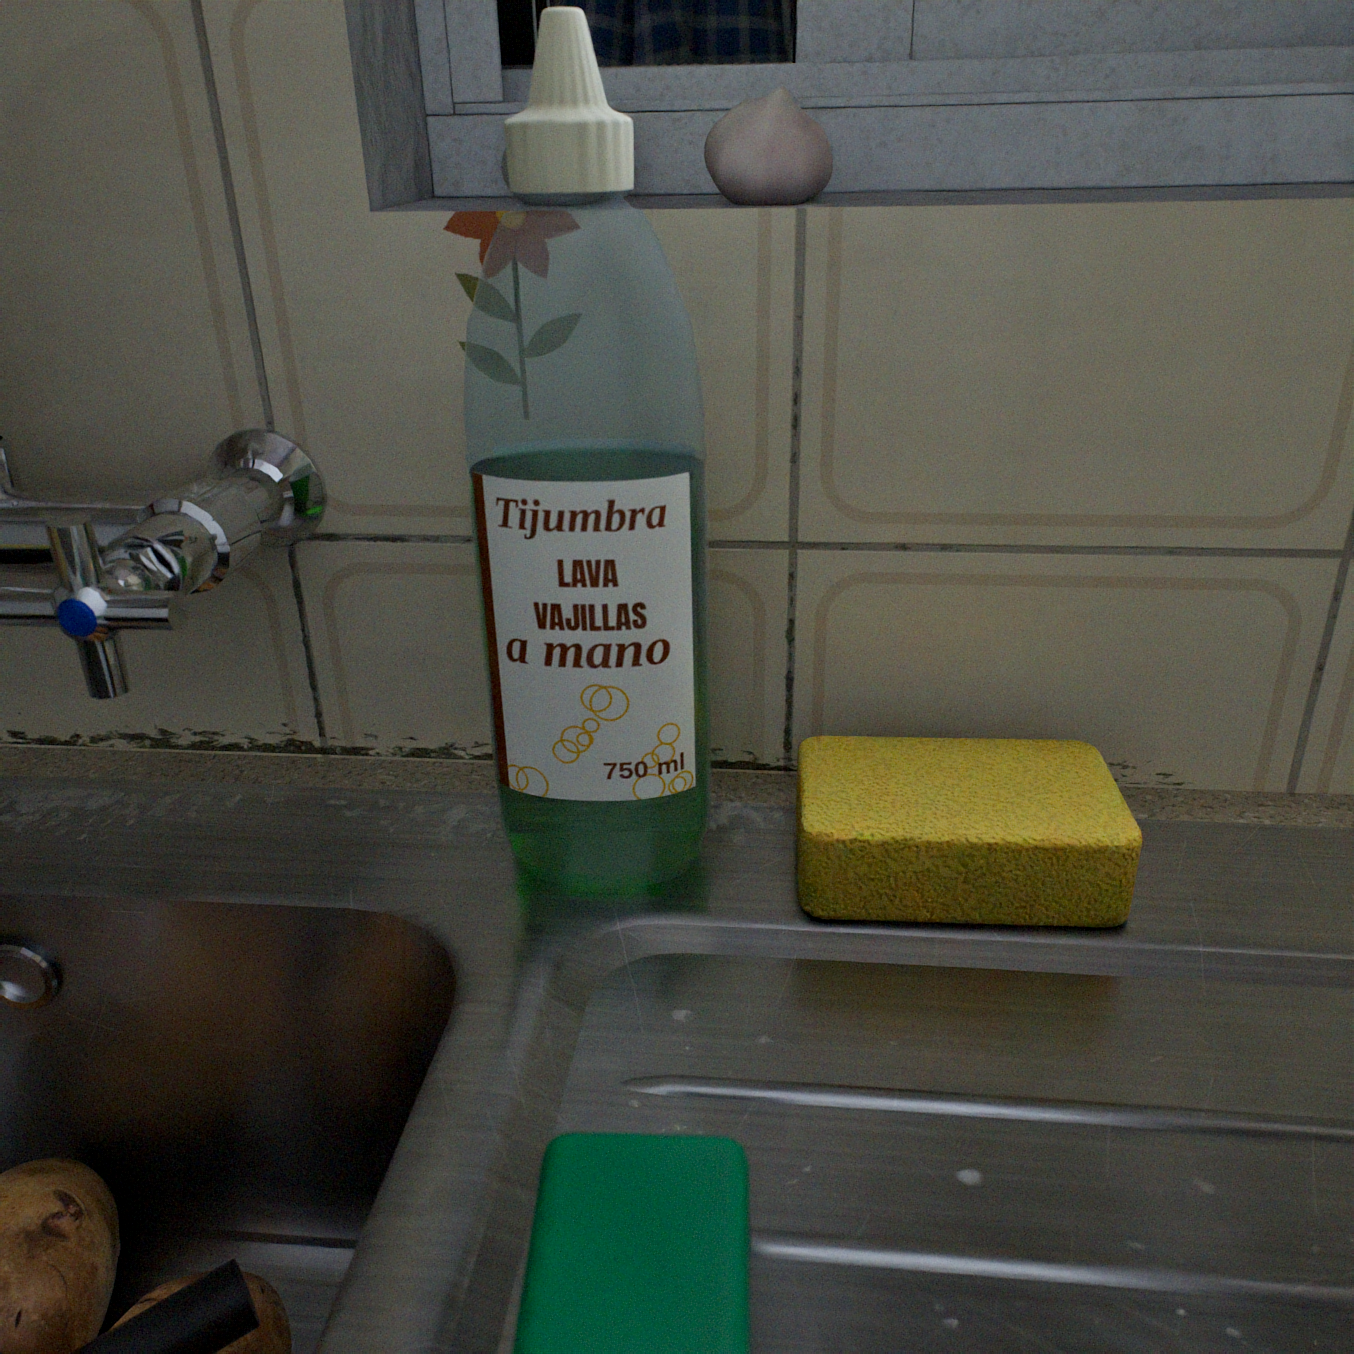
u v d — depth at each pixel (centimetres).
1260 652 44.9
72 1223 39.9
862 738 44.0
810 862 38.9
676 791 40.0
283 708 50.4
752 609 46.3
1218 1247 29.0
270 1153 46.3
